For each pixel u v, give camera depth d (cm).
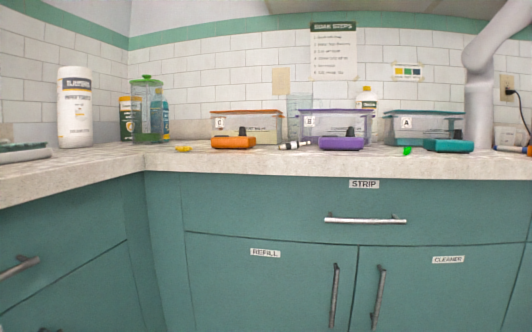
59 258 31.6
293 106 104.5
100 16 94.3
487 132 60.6
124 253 47.4
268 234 50.6
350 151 51.3
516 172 36.0
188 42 109.8
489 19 81.2
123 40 111.7
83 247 36.9
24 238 25.9
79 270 35.3
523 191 39.0
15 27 57.9
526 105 83.4
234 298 54.5
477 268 42.8
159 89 91.0
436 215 43.5
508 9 48.9
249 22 103.2
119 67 111.4
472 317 44.0
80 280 35.2
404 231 45.1
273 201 49.4
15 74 59.9
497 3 68.5
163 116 91.2
